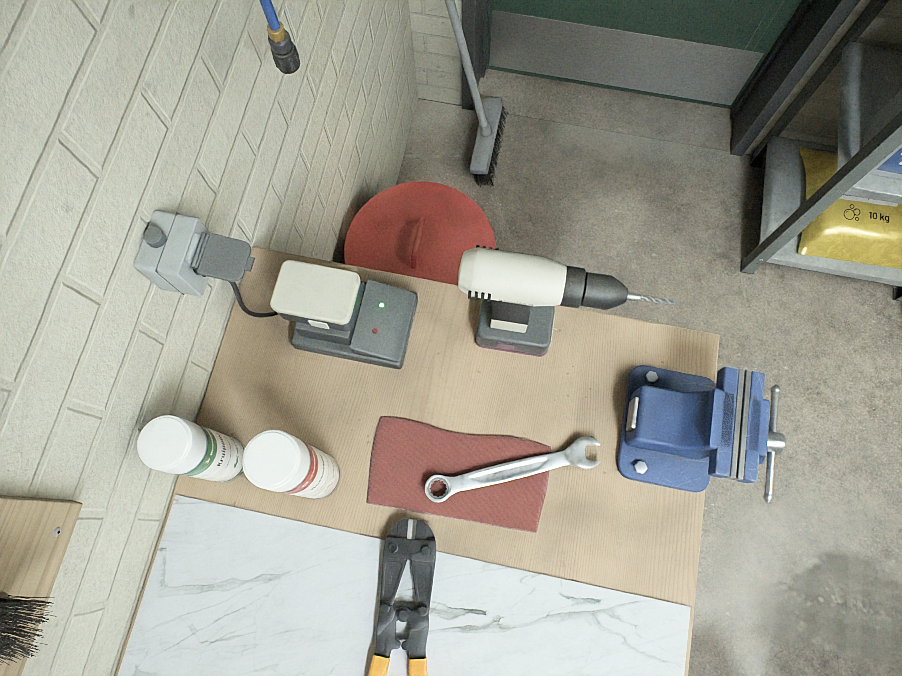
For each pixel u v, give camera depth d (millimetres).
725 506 1769
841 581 1711
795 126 1913
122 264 697
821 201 1535
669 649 847
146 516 858
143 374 782
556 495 908
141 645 855
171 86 723
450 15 1547
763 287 1951
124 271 703
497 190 2054
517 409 944
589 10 1853
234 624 861
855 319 1919
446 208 1488
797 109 1838
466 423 938
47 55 537
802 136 1948
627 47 1955
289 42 718
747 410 814
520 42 2026
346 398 951
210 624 861
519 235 2008
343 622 861
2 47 492
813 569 1720
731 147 2083
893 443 1813
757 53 1875
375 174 1760
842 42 1572
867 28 1542
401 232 1458
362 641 854
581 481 913
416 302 968
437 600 867
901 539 1740
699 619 1688
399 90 1851
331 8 1177
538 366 962
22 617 508
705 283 1956
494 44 2057
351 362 966
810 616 1687
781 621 1685
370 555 885
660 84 2076
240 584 875
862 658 1658
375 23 1477
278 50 719
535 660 845
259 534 894
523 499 905
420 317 986
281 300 861
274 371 964
